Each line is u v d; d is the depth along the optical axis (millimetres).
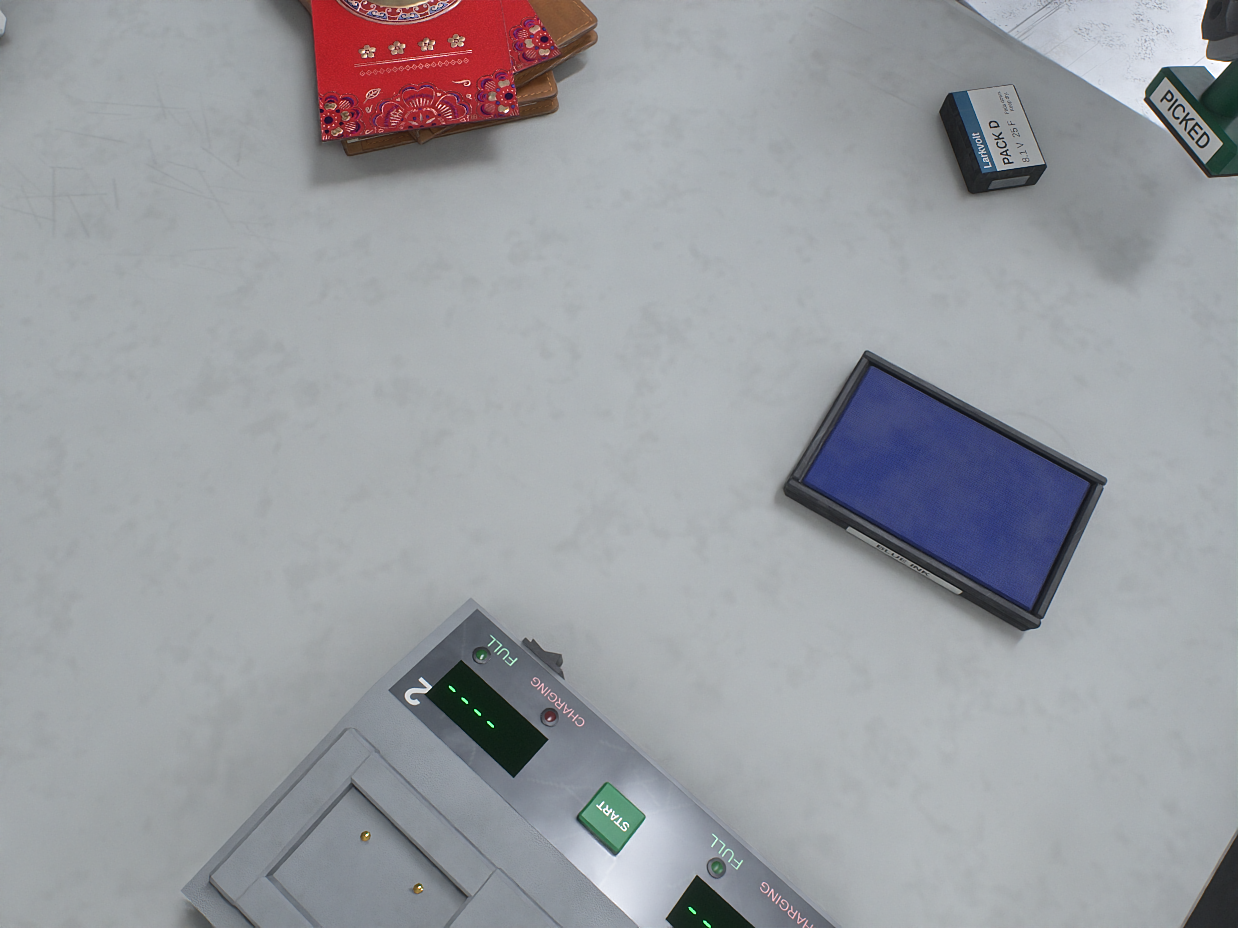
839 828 349
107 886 338
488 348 415
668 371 413
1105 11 710
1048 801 354
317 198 440
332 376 409
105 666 365
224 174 444
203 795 349
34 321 416
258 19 477
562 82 466
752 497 393
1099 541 389
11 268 425
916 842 348
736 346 417
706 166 450
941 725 363
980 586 368
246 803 349
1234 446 405
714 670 368
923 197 446
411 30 442
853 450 388
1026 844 348
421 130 437
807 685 367
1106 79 688
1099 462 401
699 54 474
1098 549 388
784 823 349
